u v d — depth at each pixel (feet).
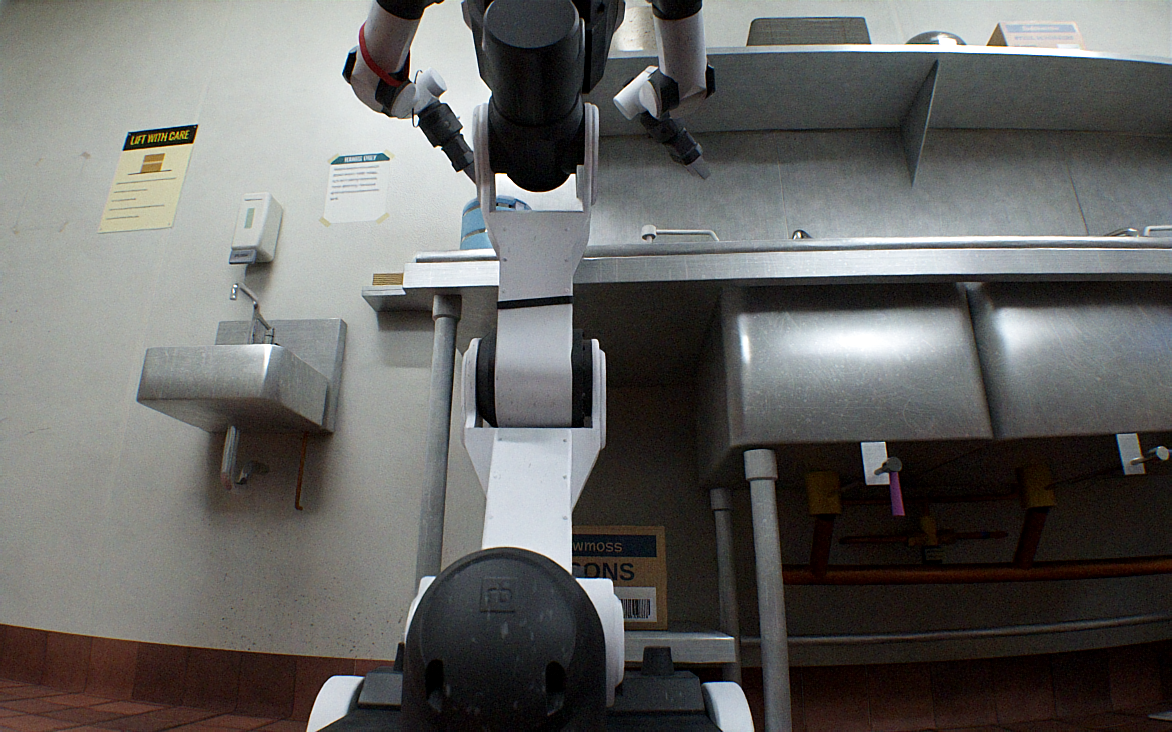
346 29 7.677
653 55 5.741
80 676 5.404
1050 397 3.480
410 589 5.477
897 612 5.088
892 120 6.430
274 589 5.564
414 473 5.807
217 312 6.526
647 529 3.950
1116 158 6.258
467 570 1.511
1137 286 3.644
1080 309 3.630
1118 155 6.267
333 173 6.966
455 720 1.340
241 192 7.000
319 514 5.754
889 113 6.334
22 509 5.997
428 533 3.518
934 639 4.532
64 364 6.493
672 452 5.677
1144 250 3.517
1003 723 4.659
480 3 3.039
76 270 6.875
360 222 6.732
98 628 5.556
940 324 3.677
